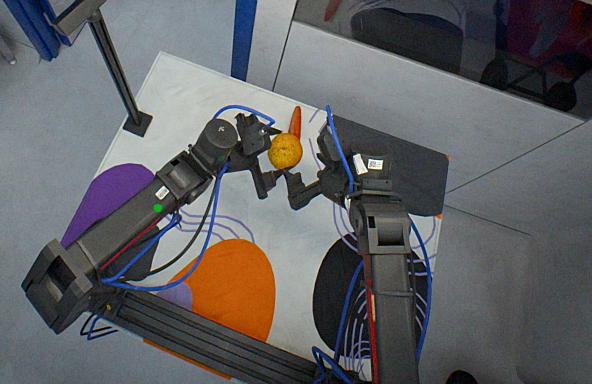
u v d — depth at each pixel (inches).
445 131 53.67
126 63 89.33
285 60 53.80
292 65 54.15
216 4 98.12
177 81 50.02
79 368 61.93
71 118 82.59
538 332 62.58
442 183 45.36
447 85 45.86
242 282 39.64
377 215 24.52
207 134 30.67
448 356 64.97
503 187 60.52
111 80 87.18
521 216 66.58
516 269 71.98
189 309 38.23
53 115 82.67
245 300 38.86
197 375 62.46
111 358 62.93
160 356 63.50
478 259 72.86
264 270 40.28
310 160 46.06
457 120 50.65
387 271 23.26
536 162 51.87
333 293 39.48
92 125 82.13
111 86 86.51
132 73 88.24
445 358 64.81
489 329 67.11
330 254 41.28
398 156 46.71
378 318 22.19
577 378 51.98
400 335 21.77
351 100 55.87
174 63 51.19
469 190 65.38
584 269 58.57
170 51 91.34
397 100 51.87
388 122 57.05
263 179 33.25
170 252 40.67
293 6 44.65
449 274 71.46
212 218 30.69
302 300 39.07
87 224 41.51
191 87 49.73
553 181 54.14
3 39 88.26
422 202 44.24
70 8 27.72
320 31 46.44
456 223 75.75
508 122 47.23
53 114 82.77
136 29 93.65
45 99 84.25
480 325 67.41
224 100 49.12
